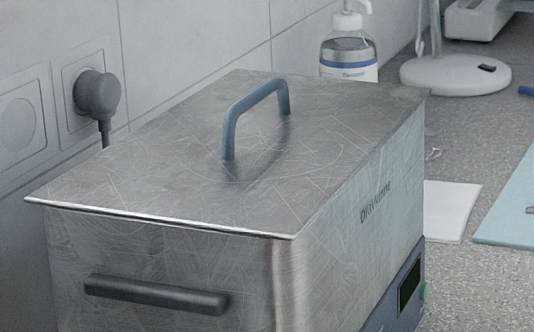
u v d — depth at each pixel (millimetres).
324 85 786
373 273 686
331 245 598
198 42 1002
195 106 735
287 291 557
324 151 654
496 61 1532
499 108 1387
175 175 613
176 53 962
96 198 580
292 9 1220
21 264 768
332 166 630
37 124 768
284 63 1213
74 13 801
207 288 565
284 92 711
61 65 789
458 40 1716
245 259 551
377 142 671
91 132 838
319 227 576
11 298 760
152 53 920
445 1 1926
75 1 800
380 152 674
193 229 555
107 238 573
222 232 550
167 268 568
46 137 781
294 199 582
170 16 944
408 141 737
